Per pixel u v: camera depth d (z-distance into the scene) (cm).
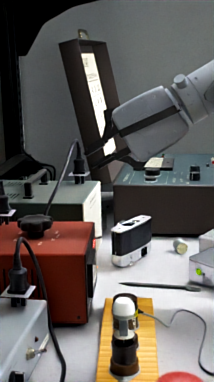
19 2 160.5
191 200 125.3
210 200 124.6
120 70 179.6
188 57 173.8
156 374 70.7
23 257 84.2
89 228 95.6
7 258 84.4
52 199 102.8
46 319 79.6
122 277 106.3
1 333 70.4
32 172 148.4
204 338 82.1
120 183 128.2
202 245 115.9
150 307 89.3
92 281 85.4
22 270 76.0
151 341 78.8
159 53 175.5
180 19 171.6
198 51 172.7
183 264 111.9
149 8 173.0
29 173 148.3
